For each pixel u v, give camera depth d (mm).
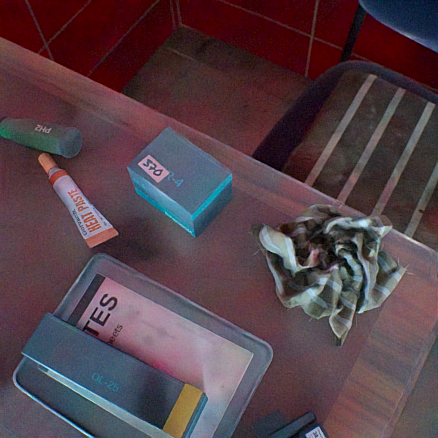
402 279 492
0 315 495
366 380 453
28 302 500
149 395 414
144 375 421
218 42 1724
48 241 528
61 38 1278
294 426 399
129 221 533
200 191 484
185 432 400
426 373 1229
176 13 1712
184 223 510
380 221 479
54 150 548
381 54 1384
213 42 1726
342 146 904
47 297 501
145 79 1670
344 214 510
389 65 1400
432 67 1318
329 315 480
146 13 1557
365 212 848
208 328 478
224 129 1569
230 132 1563
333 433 435
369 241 474
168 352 462
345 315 470
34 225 536
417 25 883
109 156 569
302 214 500
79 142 557
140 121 588
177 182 488
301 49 1546
